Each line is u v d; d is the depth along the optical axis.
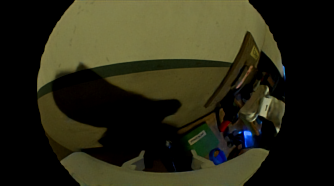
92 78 0.094
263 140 1.060
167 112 0.251
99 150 0.300
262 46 0.291
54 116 0.083
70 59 0.062
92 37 0.063
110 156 0.282
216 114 0.546
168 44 0.108
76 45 0.057
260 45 0.257
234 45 0.162
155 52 0.109
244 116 0.251
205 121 0.496
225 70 0.229
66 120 0.109
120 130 0.221
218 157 0.328
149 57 0.111
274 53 0.179
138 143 0.395
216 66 0.191
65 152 0.156
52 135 0.096
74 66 0.070
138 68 0.116
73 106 0.102
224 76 0.256
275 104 0.109
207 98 0.322
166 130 0.397
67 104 0.093
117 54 0.090
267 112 0.146
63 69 0.062
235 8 0.079
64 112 0.096
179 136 0.413
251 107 0.237
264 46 0.266
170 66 0.136
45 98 0.052
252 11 0.072
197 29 0.104
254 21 0.109
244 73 0.320
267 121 1.626
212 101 0.331
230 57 0.191
